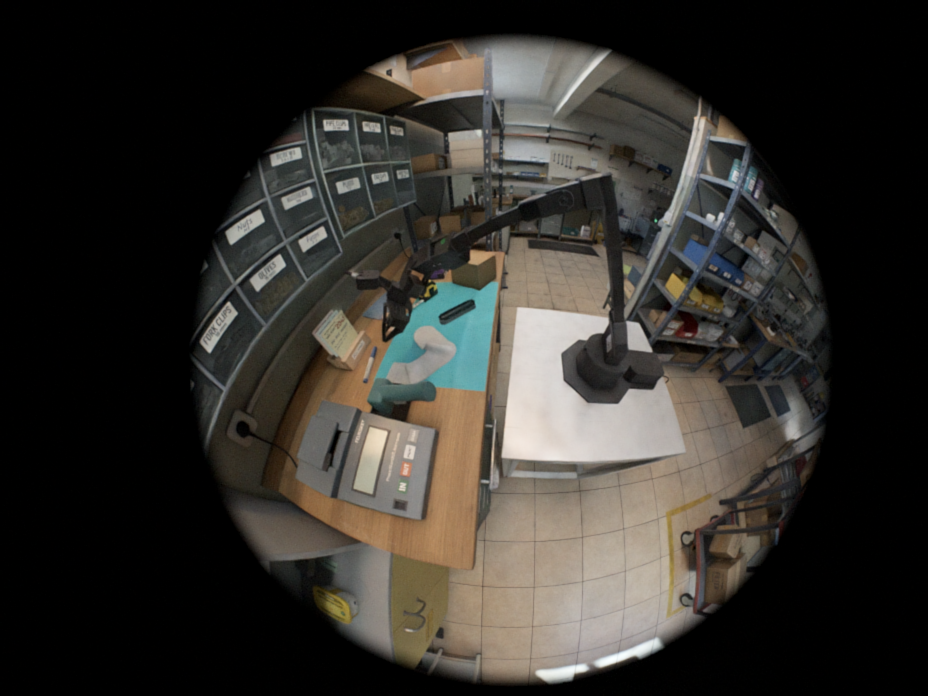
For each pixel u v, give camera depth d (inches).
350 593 7.02
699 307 39.05
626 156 87.48
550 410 16.41
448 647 12.70
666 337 48.78
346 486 9.40
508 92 51.67
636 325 24.34
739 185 11.99
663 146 73.69
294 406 13.68
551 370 19.06
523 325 22.98
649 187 108.02
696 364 59.95
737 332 60.82
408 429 13.85
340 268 20.30
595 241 146.89
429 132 29.97
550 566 28.86
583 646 12.74
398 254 35.07
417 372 19.09
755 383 59.86
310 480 8.25
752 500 21.35
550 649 13.30
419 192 36.80
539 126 81.44
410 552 9.37
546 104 65.72
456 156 25.26
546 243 137.79
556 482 41.57
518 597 23.98
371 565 10.11
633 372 16.89
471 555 9.86
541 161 103.92
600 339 17.58
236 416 6.11
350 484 9.63
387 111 12.73
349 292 23.17
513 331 72.93
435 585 18.45
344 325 17.85
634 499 37.44
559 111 62.76
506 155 104.48
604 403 16.80
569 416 16.08
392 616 7.01
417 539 10.14
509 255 118.44
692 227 33.14
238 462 5.25
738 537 14.76
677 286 39.96
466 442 15.42
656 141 72.27
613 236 8.67
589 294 92.67
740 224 25.65
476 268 25.95
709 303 38.19
